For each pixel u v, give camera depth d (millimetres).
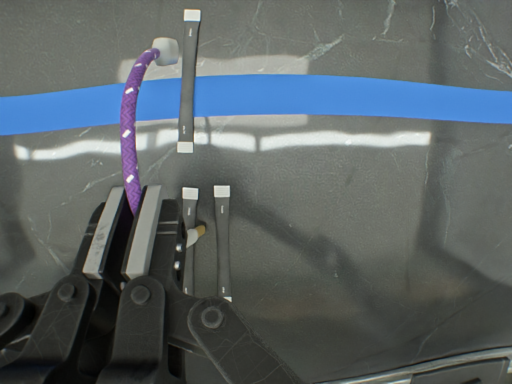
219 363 53
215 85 204
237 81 205
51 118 196
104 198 216
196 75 201
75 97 195
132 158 85
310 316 260
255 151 219
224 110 209
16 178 204
